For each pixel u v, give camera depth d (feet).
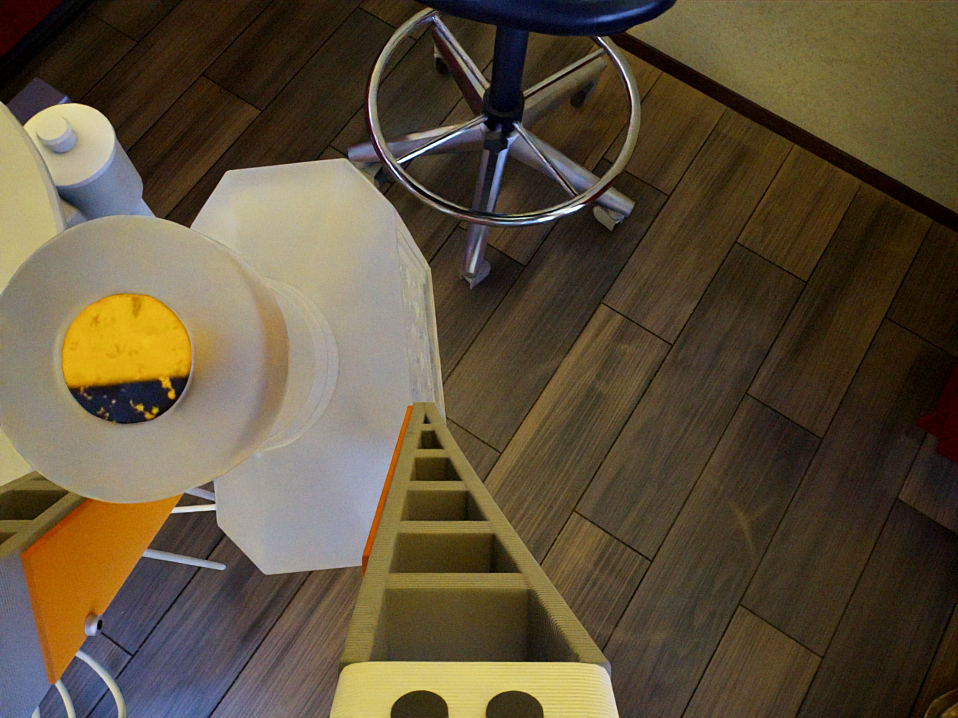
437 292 4.488
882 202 4.819
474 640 0.250
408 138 4.364
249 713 3.731
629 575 4.020
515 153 4.384
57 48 4.915
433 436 0.397
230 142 4.750
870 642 3.966
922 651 3.963
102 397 0.240
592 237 4.649
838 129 4.666
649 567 4.042
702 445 4.263
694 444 4.263
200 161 4.697
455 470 0.343
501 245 4.605
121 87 4.842
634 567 4.034
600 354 4.409
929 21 3.805
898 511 4.193
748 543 4.101
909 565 4.101
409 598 0.245
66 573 0.295
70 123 2.064
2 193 1.525
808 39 4.276
